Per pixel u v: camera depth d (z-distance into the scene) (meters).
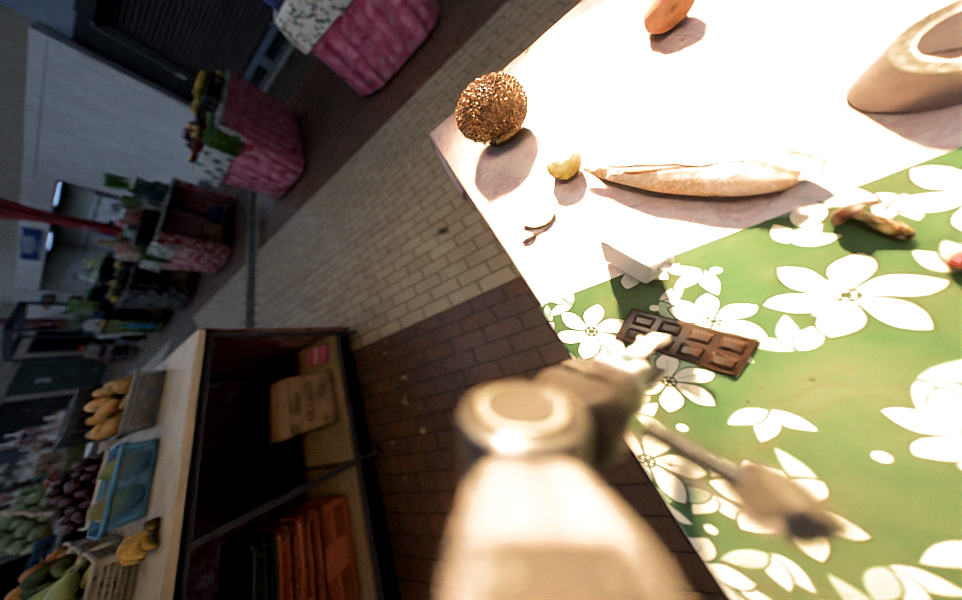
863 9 0.286
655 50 0.404
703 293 0.305
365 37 2.250
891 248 0.239
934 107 0.241
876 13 0.280
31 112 5.137
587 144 0.431
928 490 0.203
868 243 0.247
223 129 2.674
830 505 0.226
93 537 0.958
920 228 0.233
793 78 0.306
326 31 2.163
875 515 0.213
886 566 0.205
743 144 0.297
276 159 3.149
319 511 1.254
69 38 4.584
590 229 0.397
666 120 0.372
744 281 0.288
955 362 0.209
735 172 0.277
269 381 2.182
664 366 0.309
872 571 0.208
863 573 0.210
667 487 0.284
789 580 0.229
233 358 1.851
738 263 0.294
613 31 0.453
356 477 1.381
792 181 0.260
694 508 0.270
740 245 0.297
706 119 0.345
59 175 6.298
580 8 0.505
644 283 0.340
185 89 5.654
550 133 0.477
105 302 5.683
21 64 6.710
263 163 3.124
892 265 0.236
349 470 1.411
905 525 0.205
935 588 0.193
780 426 0.250
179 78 5.463
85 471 1.212
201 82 2.962
